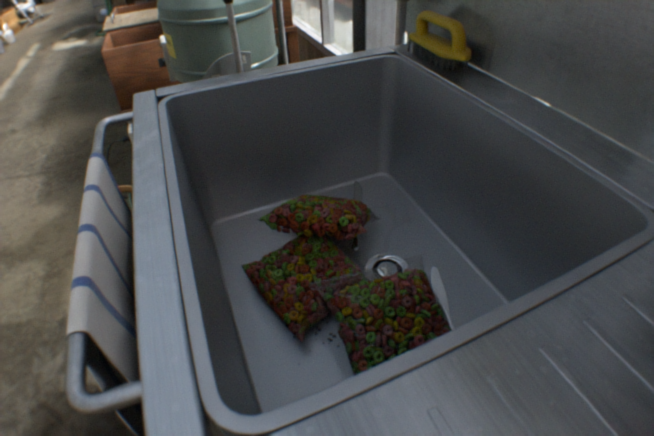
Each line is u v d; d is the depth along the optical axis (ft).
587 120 1.778
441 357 0.926
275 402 1.709
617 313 0.993
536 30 1.907
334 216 2.098
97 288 1.197
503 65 2.180
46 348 3.653
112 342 1.157
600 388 0.834
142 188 1.469
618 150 1.603
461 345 0.952
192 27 3.467
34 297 4.169
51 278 4.404
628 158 1.552
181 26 3.486
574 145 1.641
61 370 3.469
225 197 2.636
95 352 1.231
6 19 13.858
